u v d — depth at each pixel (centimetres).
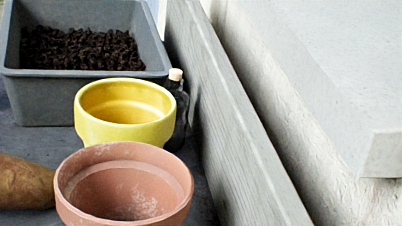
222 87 58.3
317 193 55.9
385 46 48.5
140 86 63.1
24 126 69.9
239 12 83.0
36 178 54.5
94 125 55.1
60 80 66.4
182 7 80.5
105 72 66.8
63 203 43.9
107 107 63.1
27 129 69.7
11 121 70.8
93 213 52.5
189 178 48.4
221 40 93.0
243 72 80.7
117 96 63.5
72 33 86.3
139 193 53.2
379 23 52.9
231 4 87.3
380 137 37.3
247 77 78.8
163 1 154.7
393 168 38.9
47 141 68.0
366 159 38.1
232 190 54.3
